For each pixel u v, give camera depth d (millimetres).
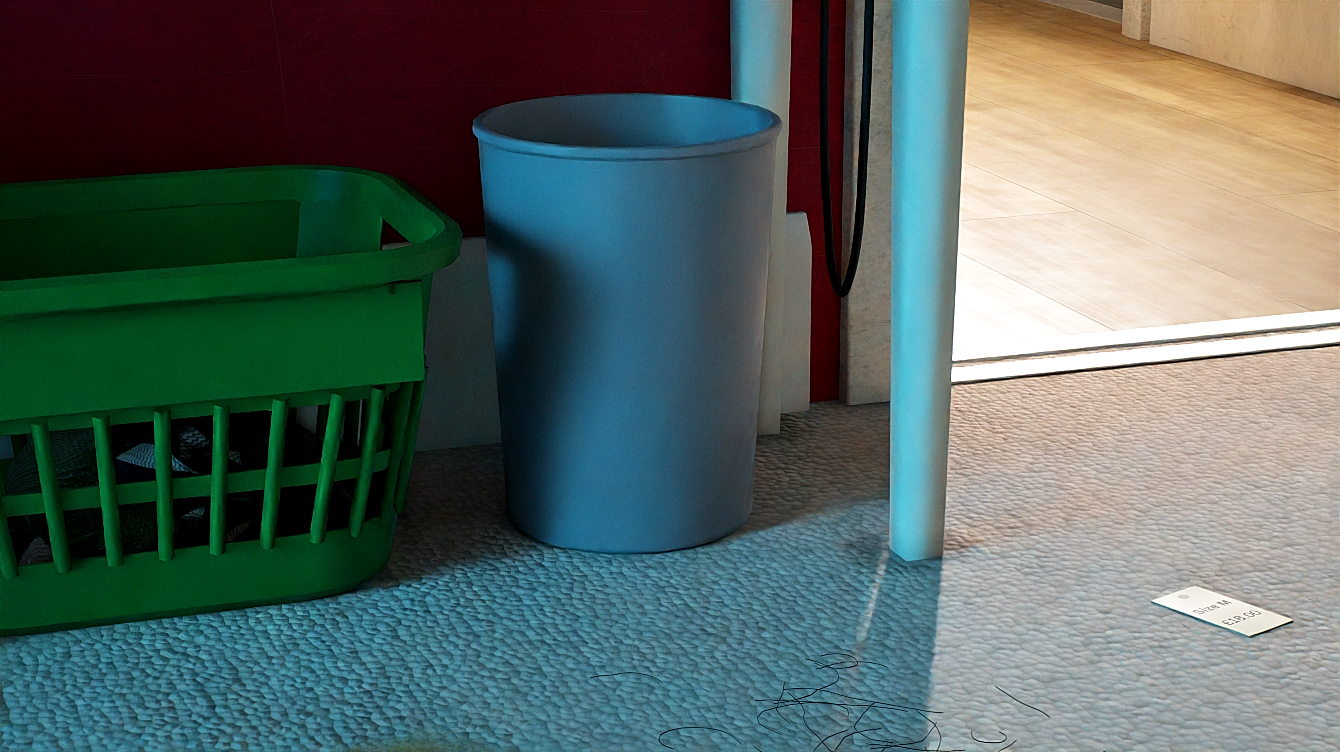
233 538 1506
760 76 1729
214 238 1629
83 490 1416
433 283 1740
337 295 1423
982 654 1420
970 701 1358
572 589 1515
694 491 1566
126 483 1424
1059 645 1432
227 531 1498
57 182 1596
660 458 1550
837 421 1833
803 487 1693
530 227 1522
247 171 1631
